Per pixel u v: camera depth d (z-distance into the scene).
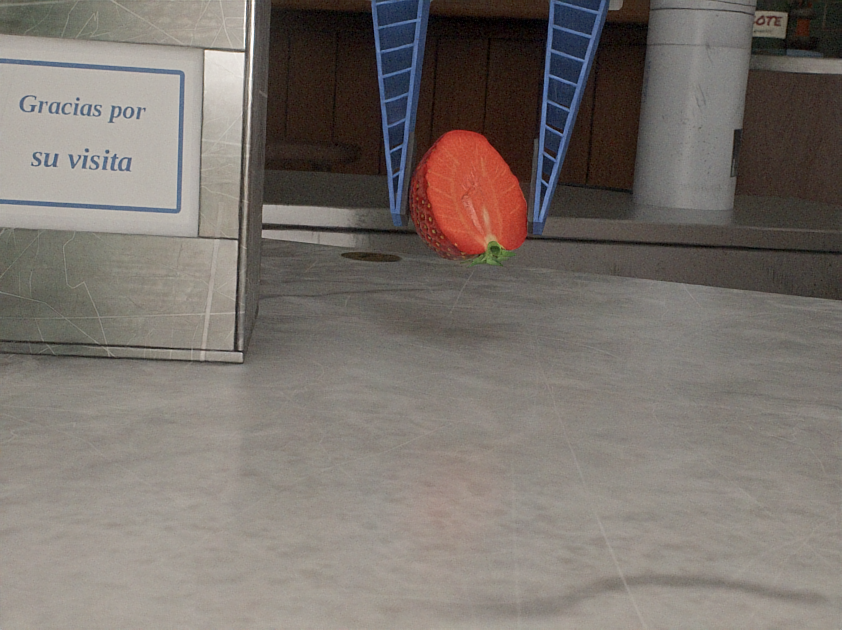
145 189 0.369
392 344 0.426
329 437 0.305
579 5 0.438
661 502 0.270
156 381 0.350
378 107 2.715
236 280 0.374
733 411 0.360
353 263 0.627
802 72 2.124
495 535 0.243
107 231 0.371
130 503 0.247
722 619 0.209
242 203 0.370
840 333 0.509
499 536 0.242
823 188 2.141
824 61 2.109
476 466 0.288
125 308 0.373
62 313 0.371
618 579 0.224
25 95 0.361
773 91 2.145
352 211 0.854
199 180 0.368
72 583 0.206
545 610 0.208
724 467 0.301
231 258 0.372
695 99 1.030
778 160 2.159
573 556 0.234
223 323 0.376
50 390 0.333
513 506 0.261
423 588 0.214
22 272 0.368
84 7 0.355
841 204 2.135
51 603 0.198
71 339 0.373
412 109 0.422
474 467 0.287
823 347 0.474
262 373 0.369
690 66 1.027
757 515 0.266
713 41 1.021
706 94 1.028
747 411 0.361
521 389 0.370
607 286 0.603
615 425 0.335
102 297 0.371
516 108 2.608
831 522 0.264
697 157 1.038
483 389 0.367
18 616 0.192
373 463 0.285
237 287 0.375
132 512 0.242
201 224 0.370
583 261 0.892
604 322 0.499
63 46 0.359
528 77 2.589
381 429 0.315
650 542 0.244
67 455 0.276
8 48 0.358
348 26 2.694
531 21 2.524
